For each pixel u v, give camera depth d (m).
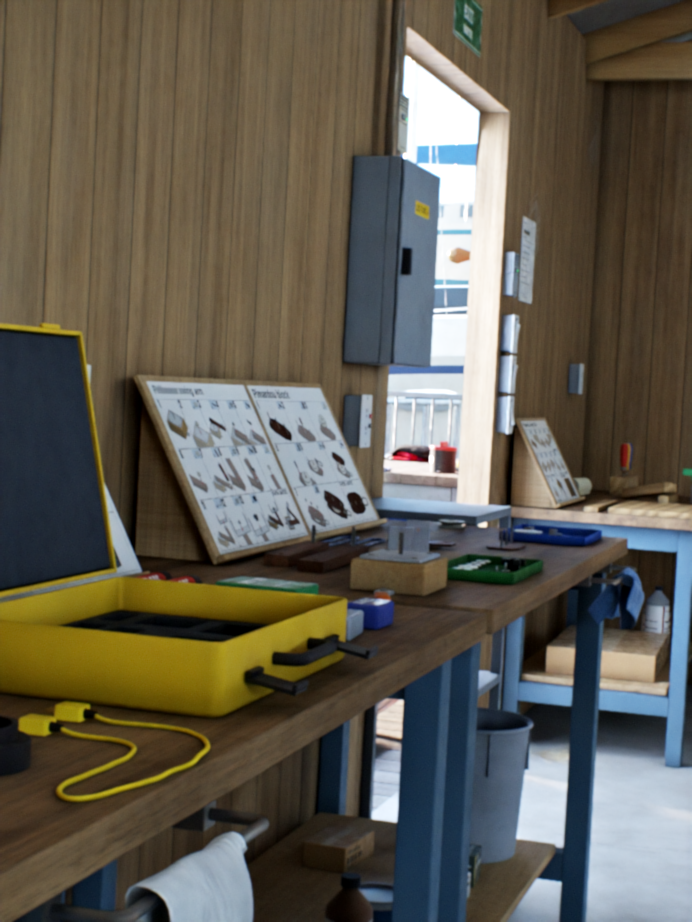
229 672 1.403
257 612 1.754
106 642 1.417
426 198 3.786
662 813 4.643
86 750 1.254
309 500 3.028
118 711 1.405
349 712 1.577
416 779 2.091
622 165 6.807
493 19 4.838
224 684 1.395
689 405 6.751
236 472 2.753
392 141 3.759
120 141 2.522
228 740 1.314
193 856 1.126
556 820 4.506
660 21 6.253
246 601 1.757
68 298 2.392
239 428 2.858
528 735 3.269
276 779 3.408
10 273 2.226
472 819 3.209
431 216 3.838
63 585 2.047
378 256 3.625
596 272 6.852
